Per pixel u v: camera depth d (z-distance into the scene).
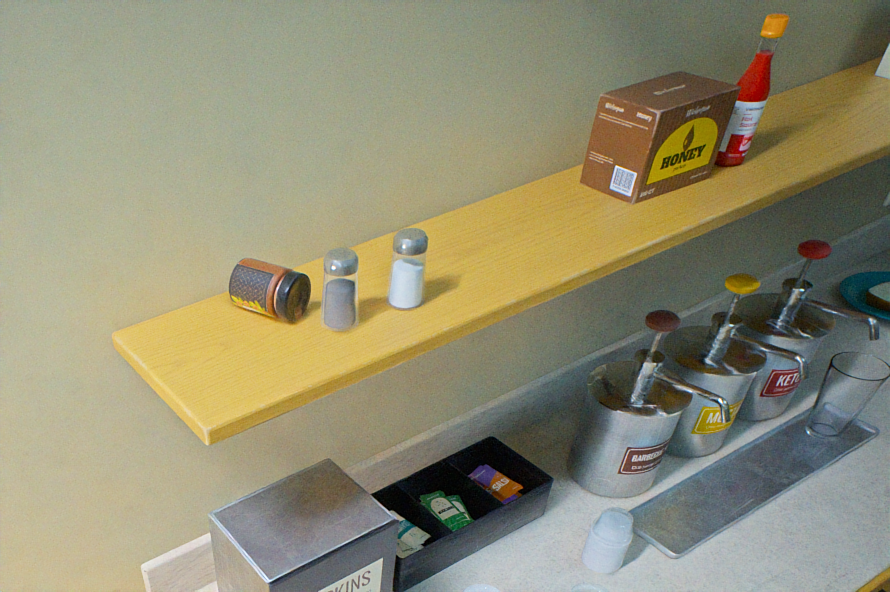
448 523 1.285
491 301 0.920
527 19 0.982
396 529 1.002
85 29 0.729
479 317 0.903
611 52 1.088
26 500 1.020
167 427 1.072
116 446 1.045
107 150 0.806
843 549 1.254
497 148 1.084
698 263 1.535
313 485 1.055
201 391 0.832
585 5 1.016
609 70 1.106
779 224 1.608
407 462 1.388
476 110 1.025
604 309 1.459
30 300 0.859
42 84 0.738
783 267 1.699
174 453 1.108
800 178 1.094
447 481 1.376
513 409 1.466
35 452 0.983
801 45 1.298
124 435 1.041
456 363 1.323
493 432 1.477
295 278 0.879
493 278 0.958
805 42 1.298
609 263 0.973
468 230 1.056
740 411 1.487
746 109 1.081
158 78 0.790
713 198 1.069
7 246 0.811
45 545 1.084
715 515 1.322
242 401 0.814
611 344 1.539
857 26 1.346
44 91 0.742
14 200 0.787
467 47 0.960
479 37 0.961
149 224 0.880
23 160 0.769
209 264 0.952
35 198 0.797
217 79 0.822
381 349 0.864
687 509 1.337
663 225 1.024
